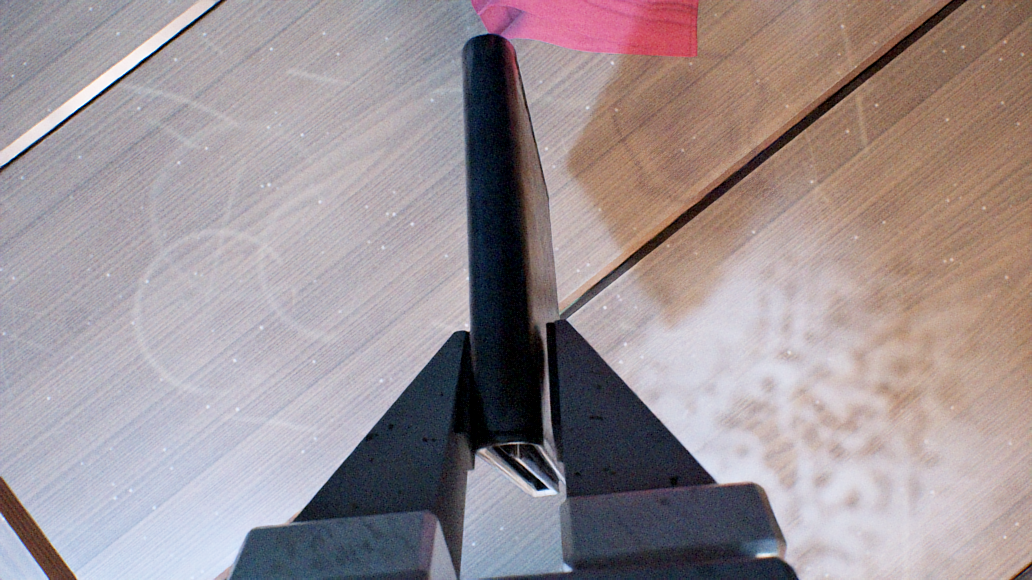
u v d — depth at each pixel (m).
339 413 0.255
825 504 0.250
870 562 0.248
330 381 0.256
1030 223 0.254
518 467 0.156
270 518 0.253
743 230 0.256
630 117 0.259
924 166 0.256
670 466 0.096
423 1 0.263
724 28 0.261
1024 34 0.258
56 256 0.260
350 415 0.255
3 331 0.259
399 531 0.088
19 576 0.253
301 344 0.256
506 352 0.123
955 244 0.254
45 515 0.255
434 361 0.131
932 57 0.258
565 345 0.130
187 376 0.257
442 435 0.110
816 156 0.257
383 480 0.102
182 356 0.257
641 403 0.110
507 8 0.257
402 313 0.257
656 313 0.255
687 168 0.258
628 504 0.087
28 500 0.255
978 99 0.257
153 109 0.262
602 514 0.086
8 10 0.265
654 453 0.099
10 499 0.258
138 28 0.264
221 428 0.255
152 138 0.262
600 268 0.256
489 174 0.141
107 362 0.257
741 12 0.261
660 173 0.258
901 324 0.253
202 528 0.253
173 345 0.257
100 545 0.254
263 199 0.260
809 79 0.259
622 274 0.256
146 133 0.262
